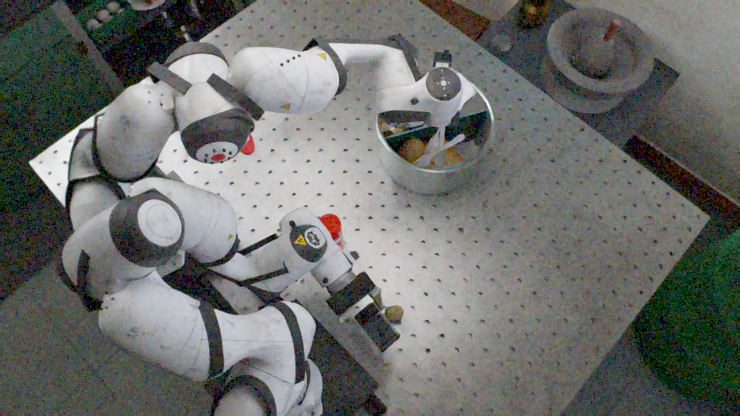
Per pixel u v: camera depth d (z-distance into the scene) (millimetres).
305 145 1486
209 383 1180
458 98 994
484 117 1386
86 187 949
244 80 805
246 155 1471
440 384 1229
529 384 1230
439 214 1404
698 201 2423
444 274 1337
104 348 2128
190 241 823
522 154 1481
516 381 1244
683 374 1942
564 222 1398
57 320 2172
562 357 1256
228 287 1318
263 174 1447
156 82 880
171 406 2042
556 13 2160
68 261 708
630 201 1425
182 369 732
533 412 1205
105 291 703
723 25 1792
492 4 2506
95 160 869
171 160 1463
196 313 737
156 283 731
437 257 1355
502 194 1430
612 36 1796
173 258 1287
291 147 1483
